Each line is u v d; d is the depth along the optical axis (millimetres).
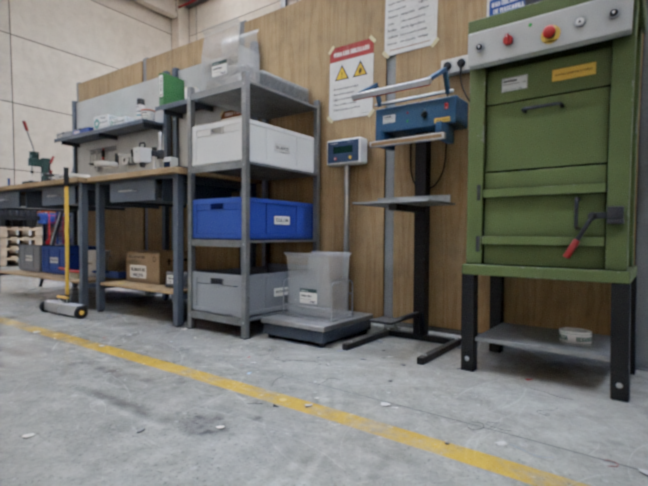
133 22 17034
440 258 2336
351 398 1486
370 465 1062
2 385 1620
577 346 1668
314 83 2799
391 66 2497
